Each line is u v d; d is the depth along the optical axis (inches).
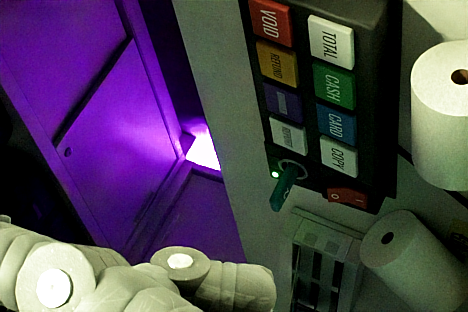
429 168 20.70
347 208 29.21
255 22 20.94
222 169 31.22
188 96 95.01
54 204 78.09
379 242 27.22
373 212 26.09
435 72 19.32
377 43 19.54
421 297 26.95
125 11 78.26
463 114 18.46
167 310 5.51
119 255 6.26
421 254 26.25
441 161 20.11
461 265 27.53
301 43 20.81
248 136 28.30
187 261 7.43
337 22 19.33
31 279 5.81
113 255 6.14
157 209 96.57
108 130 82.12
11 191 72.18
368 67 19.99
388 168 25.62
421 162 20.87
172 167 98.10
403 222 26.99
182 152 99.09
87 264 5.68
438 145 19.66
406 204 27.15
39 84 70.78
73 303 5.66
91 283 5.64
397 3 19.62
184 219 96.52
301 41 20.75
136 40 81.65
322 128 23.09
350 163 23.71
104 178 84.24
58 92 73.70
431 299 26.95
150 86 87.36
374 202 25.58
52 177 76.05
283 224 32.67
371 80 20.37
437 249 26.74
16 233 6.08
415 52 20.95
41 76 70.70
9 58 66.12
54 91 73.10
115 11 78.28
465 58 19.40
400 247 26.24
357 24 19.01
